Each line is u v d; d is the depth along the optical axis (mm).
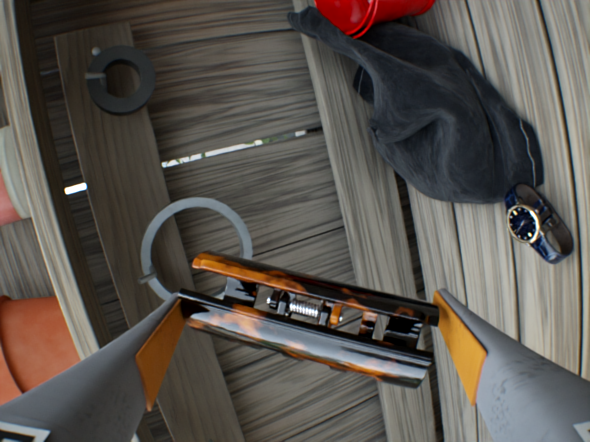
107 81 440
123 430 89
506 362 91
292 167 605
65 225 344
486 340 103
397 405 636
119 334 520
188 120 539
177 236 486
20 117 290
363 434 694
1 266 404
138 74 453
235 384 592
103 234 452
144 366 103
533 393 78
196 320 138
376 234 594
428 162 466
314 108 611
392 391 629
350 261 653
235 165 571
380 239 598
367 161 580
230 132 563
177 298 140
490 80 403
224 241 572
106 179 449
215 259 140
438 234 552
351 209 575
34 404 74
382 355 121
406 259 620
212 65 546
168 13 516
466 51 419
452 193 449
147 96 416
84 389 82
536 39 337
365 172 580
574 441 62
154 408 546
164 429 553
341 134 561
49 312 340
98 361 95
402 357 118
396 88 400
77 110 429
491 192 414
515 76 374
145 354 105
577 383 77
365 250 589
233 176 571
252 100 572
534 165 377
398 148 499
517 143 383
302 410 640
